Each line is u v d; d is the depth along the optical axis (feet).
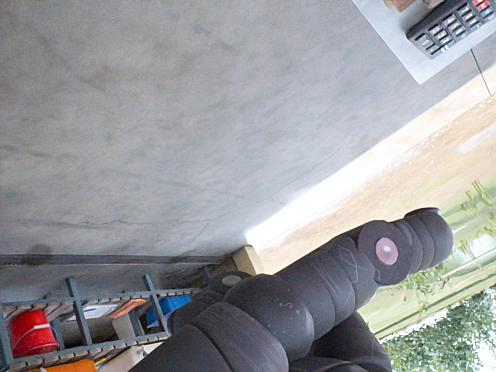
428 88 9.960
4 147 6.133
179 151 7.994
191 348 0.307
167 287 14.368
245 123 8.105
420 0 2.324
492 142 15.594
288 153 9.835
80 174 7.364
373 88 8.945
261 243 14.515
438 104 10.928
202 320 0.332
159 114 6.896
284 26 6.383
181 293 13.171
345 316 0.378
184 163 8.407
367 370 0.346
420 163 14.269
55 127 6.211
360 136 10.636
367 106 9.491
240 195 10.671
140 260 11.555
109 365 10.444
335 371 0.330
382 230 0.404
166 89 6.484
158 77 6.211
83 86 5.791
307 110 8.615
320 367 0.333
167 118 7.059
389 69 8.578
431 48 2.646
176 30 5.640
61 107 5.942
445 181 17.473
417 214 0.444
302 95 8.097
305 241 16.491
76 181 7.483
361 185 13.714
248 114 7.900
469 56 9.473
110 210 8.754
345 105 9.063
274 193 11.426
